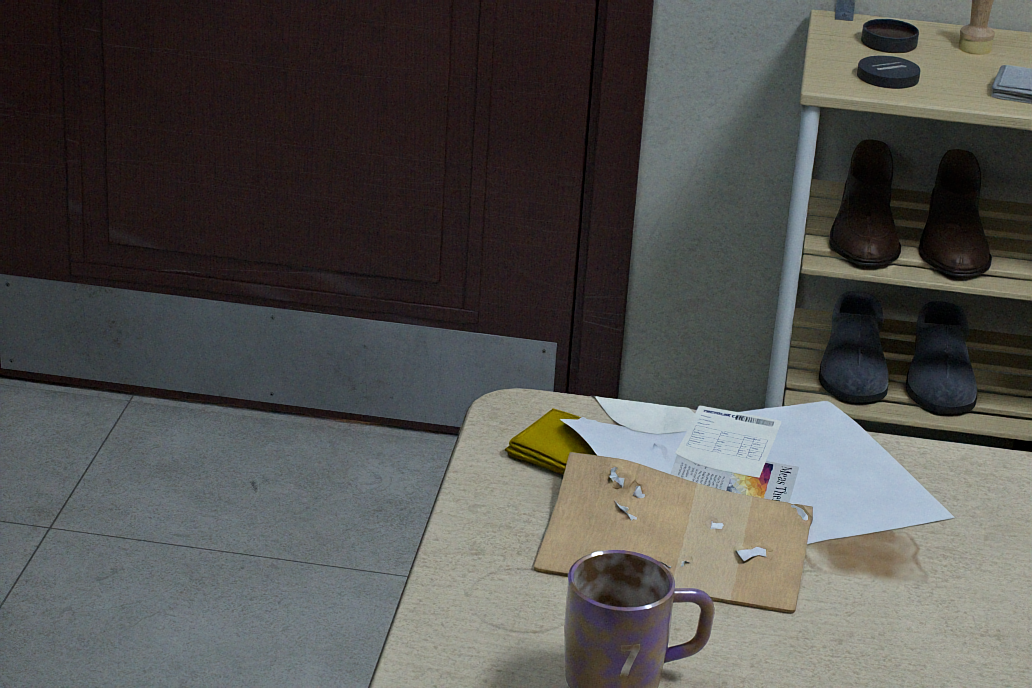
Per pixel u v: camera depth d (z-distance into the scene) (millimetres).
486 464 1966
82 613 3002
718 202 3209
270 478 3324
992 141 3106
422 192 3267
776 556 1856
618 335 3312
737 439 2026
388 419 3457
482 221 3275
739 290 3267
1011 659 1756
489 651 1726
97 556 3121
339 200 3293
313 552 3160
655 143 3183
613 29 3099
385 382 3426
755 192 3194
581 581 1684
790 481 1968
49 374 3513
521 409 2053
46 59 3268
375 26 3161
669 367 3342
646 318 3311
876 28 2948
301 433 3442
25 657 2911
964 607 1815
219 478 3316
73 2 3216
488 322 3354
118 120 3289
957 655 1757
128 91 3265
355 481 3330
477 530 1873
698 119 3157
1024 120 2751
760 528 1891
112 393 3515
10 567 3086
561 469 1949
